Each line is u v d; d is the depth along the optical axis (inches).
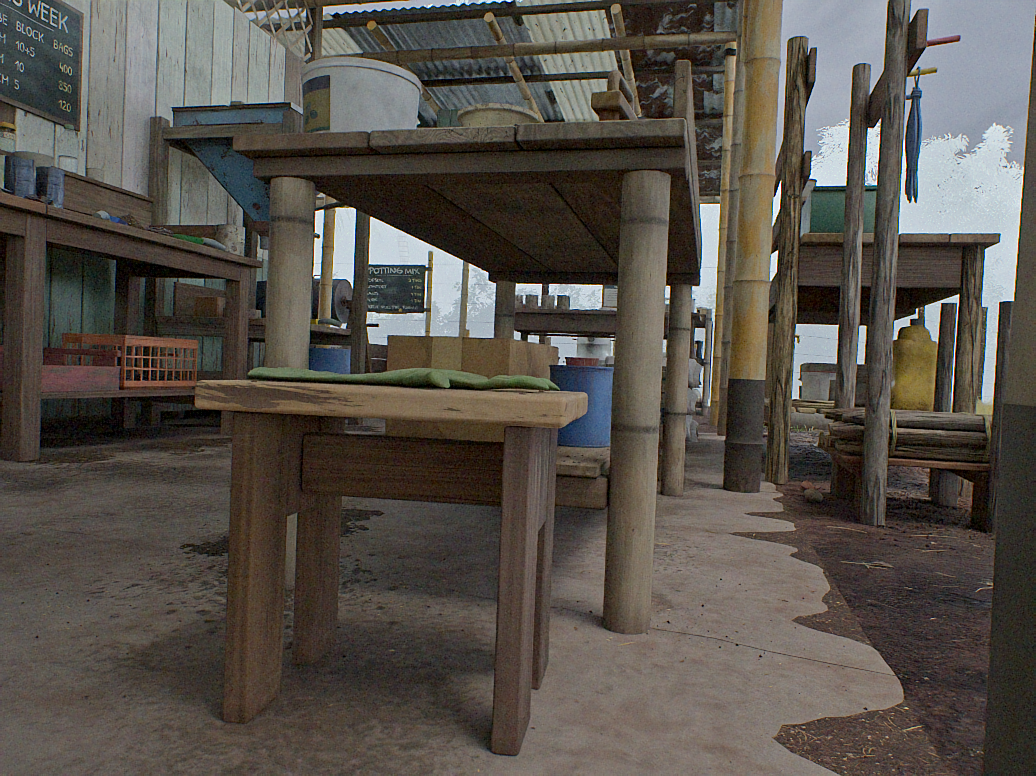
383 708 28.90
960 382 93.46
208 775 23.75
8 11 113.32
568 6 216.83
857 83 89.16
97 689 29.49
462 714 28.68
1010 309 68.94
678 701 30.64
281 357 42.64
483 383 28.12
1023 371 4.81
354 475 30.21
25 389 88.98
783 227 98.01
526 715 27.26
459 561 51.42
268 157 42.58
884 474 71.57
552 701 30.14
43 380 97.52
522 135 37.71
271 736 26.31
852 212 89.49
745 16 168.03
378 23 231.24
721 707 30.34
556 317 237.16
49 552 49.28
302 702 29.12
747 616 42.08
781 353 97.81
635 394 38.08
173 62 148.65
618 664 34.29
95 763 24.17
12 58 114.31
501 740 25.75
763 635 39.04
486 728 27.64
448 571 48.77
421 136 39.09
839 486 87.22
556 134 37.32
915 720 30.26
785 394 97.87
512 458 25.55
